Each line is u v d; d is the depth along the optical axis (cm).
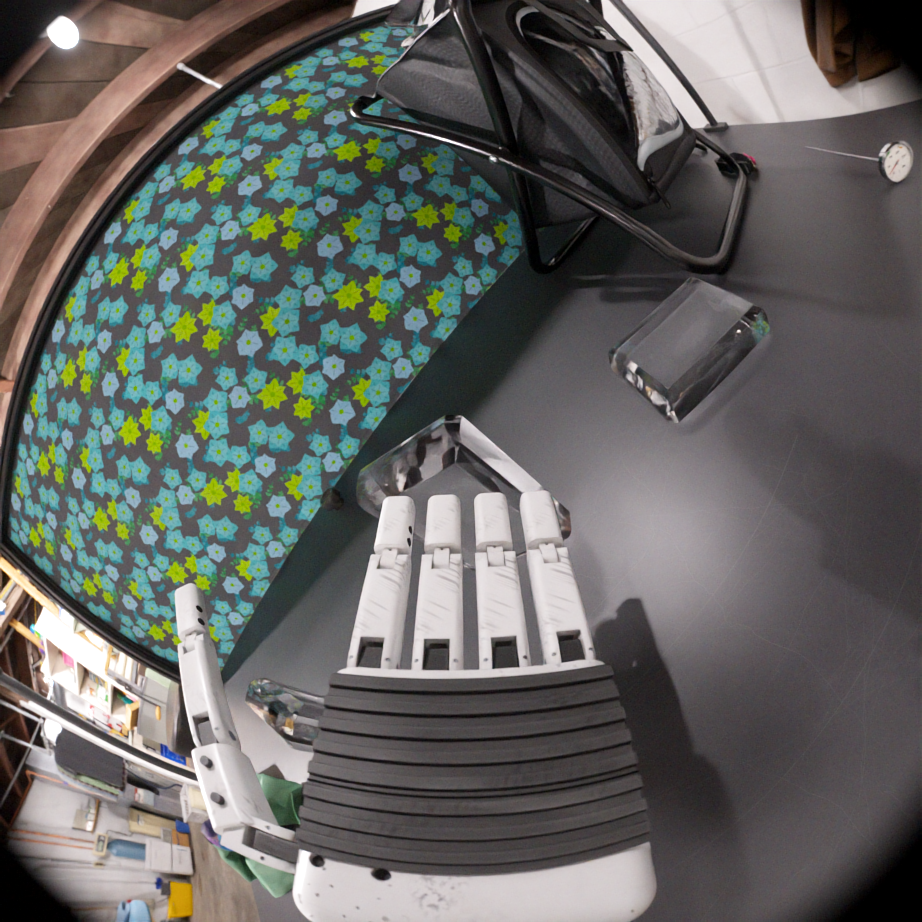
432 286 52.8
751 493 15.6
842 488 10.9
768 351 17.9
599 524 22.1
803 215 17.0
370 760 6.2
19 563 23.3
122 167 59.5
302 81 28.7
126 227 26.5
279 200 38.1
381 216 45.6
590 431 26.6
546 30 17.7
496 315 48.7
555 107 18.1
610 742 6.1
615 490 22.5
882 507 8.1
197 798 131.4
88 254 23.7
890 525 7.2
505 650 10.4
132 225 27.0
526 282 48.4
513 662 9.9
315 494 54.8
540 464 28.5
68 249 61.0
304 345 47.5
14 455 22.8
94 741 93.5
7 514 22.2
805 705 7.2
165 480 42.7
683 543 17.4
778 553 12.9
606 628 18.0
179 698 70.4
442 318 55.2
